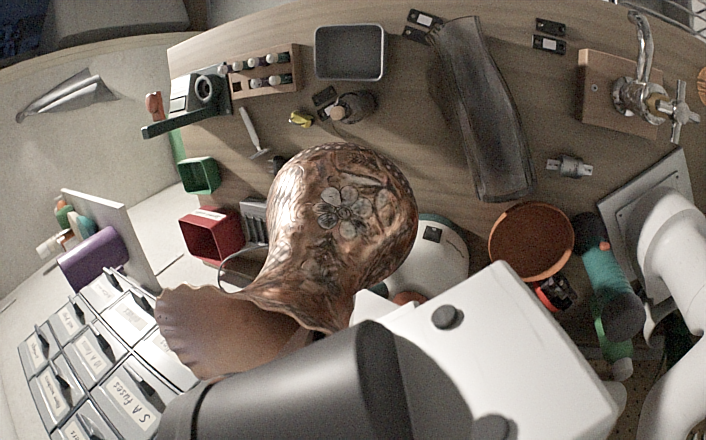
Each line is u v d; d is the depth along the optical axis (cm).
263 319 17.9
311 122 40.9
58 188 72.4
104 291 35.3
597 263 24.9
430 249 34.2
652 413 12.2
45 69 54.8
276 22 36.3
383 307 9.7
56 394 17.5
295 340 11.1
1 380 23.2
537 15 23.5
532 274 35.0
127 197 105.0
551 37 24.1
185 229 58.5
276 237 19.0
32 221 62.2
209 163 52.5
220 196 59.2
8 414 17.5
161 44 102.6
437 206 41.1
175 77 48.7
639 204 25.6
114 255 50.3
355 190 19.7
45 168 65.6
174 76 48.6
